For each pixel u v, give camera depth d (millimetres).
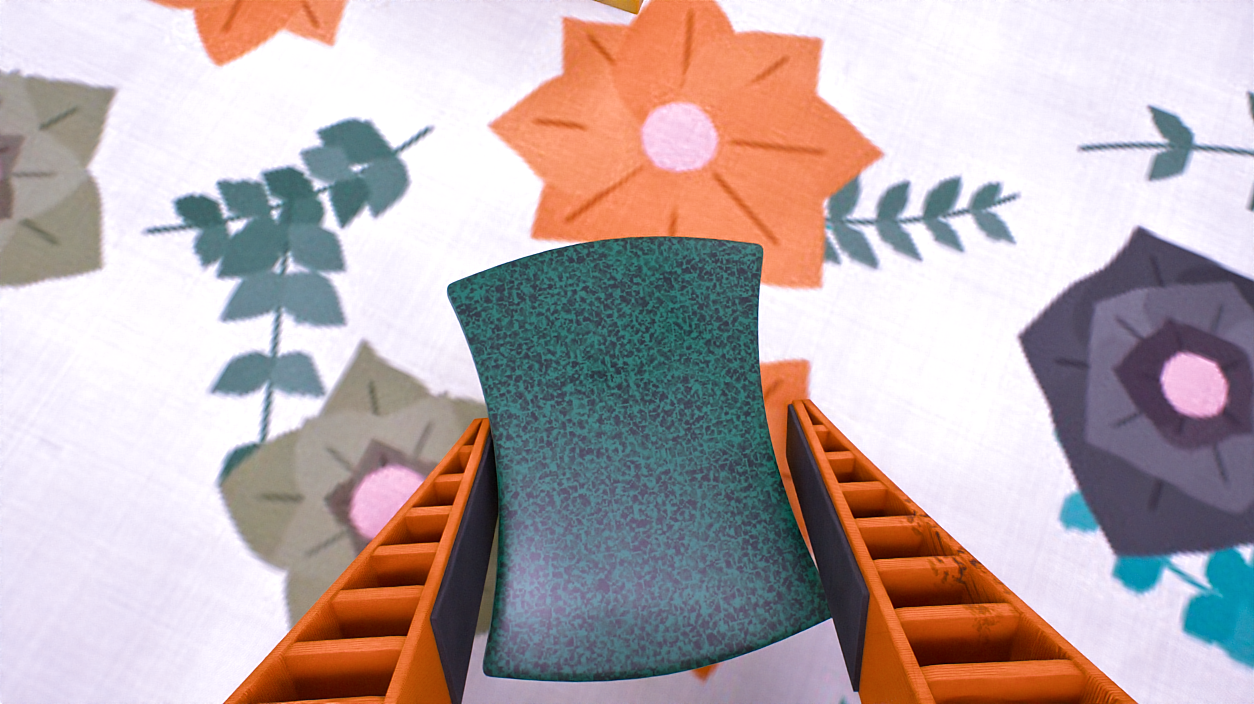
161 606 167
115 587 167
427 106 200
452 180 195
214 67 199
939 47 212
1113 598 177
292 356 182
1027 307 194
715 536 150
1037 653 105
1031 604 176
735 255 164
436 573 121
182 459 175
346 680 110
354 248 189
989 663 99
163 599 167
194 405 178
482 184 195
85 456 174
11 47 198
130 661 164
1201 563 180
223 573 169
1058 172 204
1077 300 195
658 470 152
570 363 157
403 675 103
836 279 193
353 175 194
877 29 212
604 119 201
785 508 152
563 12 209
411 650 106
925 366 189
